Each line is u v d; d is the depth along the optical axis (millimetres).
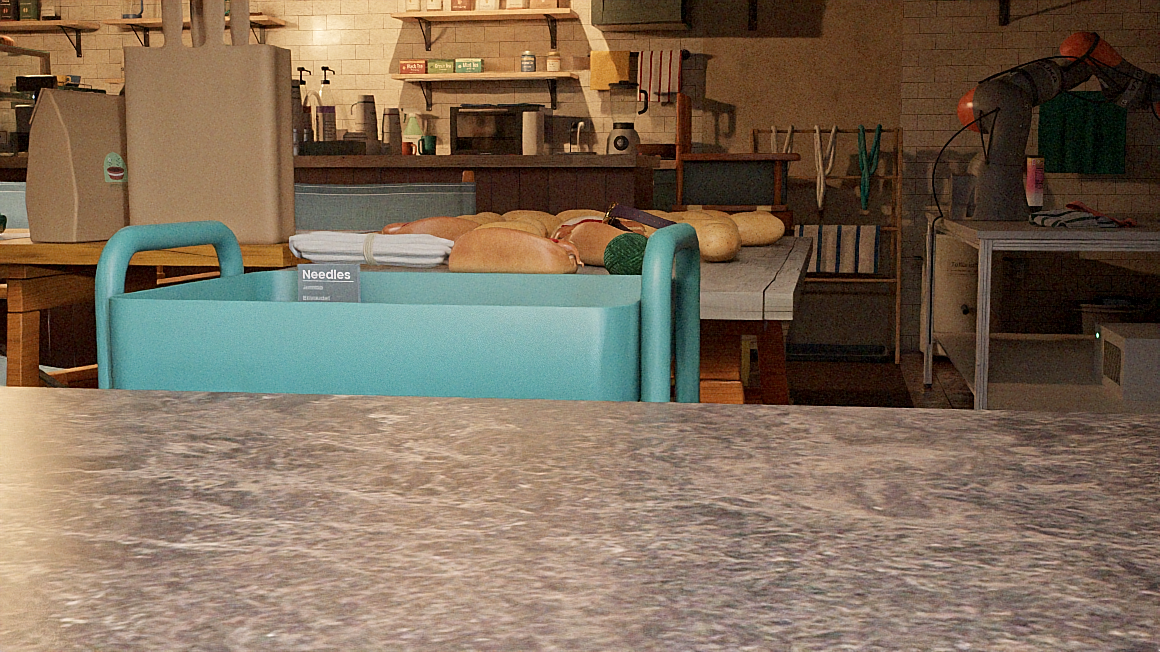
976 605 399
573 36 6818
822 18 6590
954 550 458
